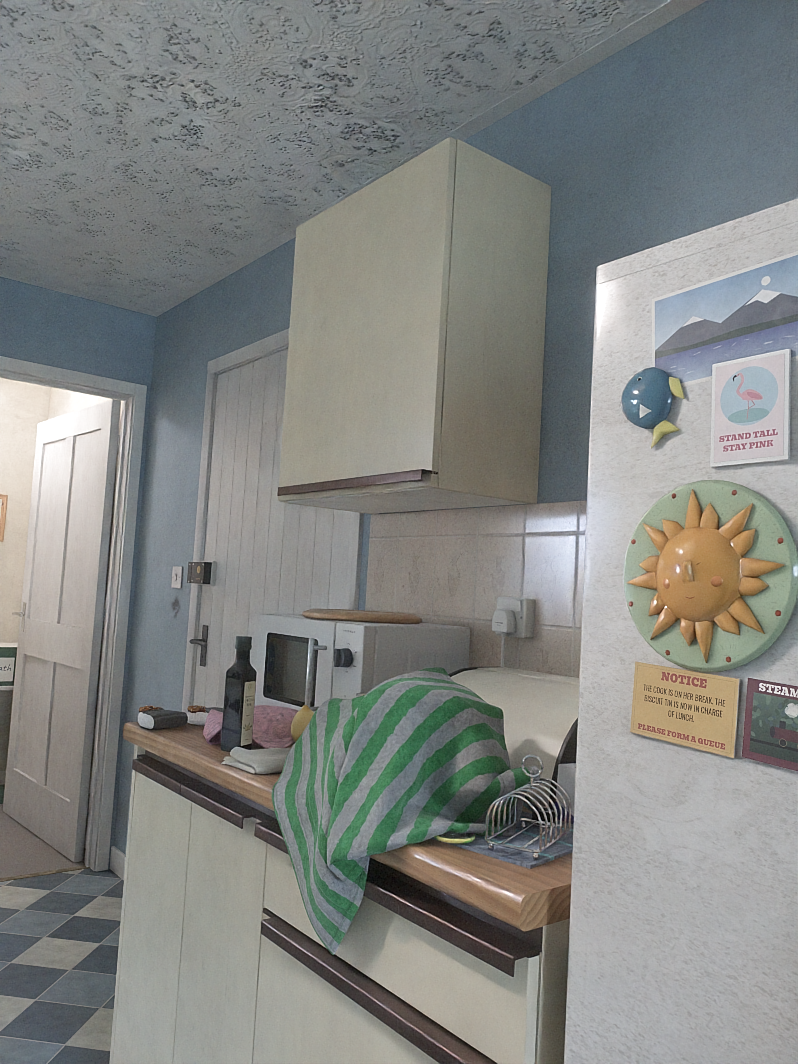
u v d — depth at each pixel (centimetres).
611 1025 86.2
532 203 184.4
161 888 171.6
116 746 357.2
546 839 106.2
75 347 351.9
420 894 110.6
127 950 182.2
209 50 185.2
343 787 117.1
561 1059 97.0
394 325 179.0
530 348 183.0
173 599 331.9
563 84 189.0
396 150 222.4
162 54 187.5
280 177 240.8
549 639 176.4
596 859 89.6
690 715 81.9
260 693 201.0
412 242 176.6
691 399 85.5
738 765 78.1
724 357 82.9
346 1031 119.2
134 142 226.1
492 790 113.6
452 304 169.1
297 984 129.9
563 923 97.8
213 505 311.6
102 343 358.9
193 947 158.2
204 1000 152.9
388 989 112.8
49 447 431.4
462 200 171.4
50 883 334.8
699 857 80.3
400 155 224.8
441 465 166.2
